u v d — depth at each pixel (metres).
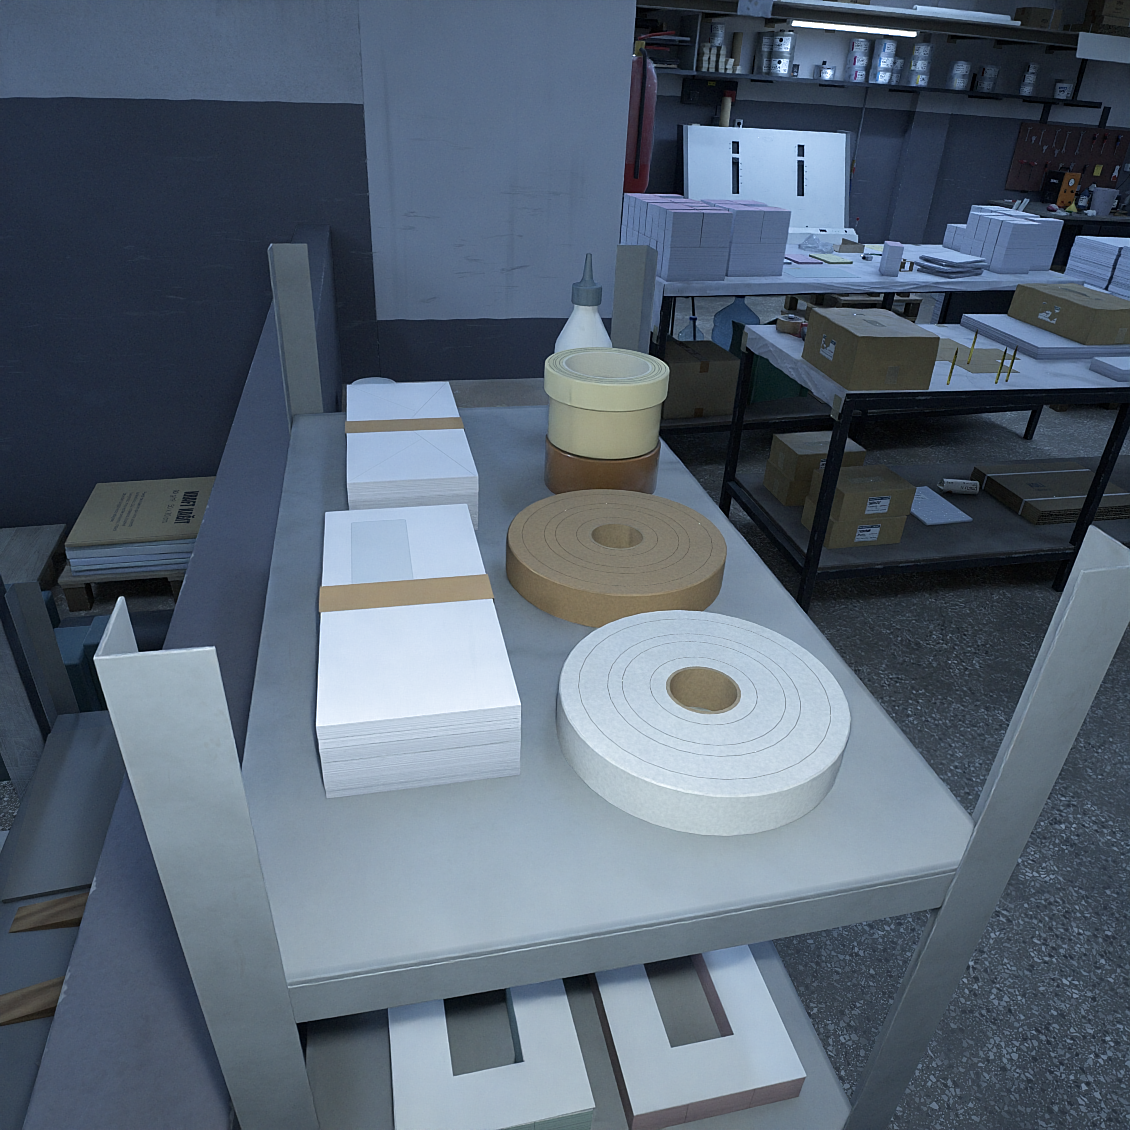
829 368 2.927
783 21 7.235
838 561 3.200
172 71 2.778
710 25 7.423
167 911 0.598
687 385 4.279
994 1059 1.781
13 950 0.988
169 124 2.854
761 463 4.542
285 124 2.933
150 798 0.288
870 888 0.420
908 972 0.531
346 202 3.104
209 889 0.315
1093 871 2.237
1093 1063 1.777
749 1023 0.631
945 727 2.730
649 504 0.707
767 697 0.494
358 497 0.679
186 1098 0.489
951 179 8.630
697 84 7.581
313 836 0.427
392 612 0.516
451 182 3.150
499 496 0.775
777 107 7.903
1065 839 2.332
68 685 1.329
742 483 3.774
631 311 0.958
